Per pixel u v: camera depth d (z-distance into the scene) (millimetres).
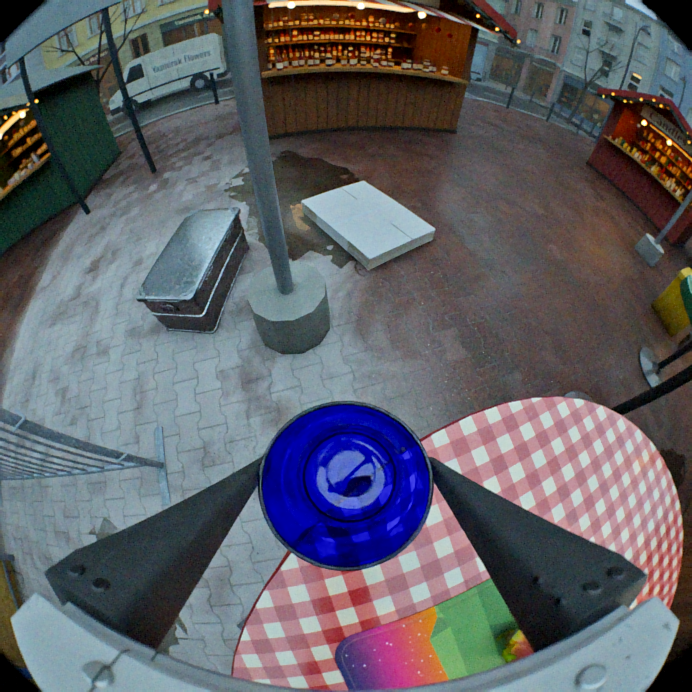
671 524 160
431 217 2125
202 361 1436
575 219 2445
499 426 259
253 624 162
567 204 2628
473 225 2111
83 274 1825
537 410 266
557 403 270
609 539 180
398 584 187
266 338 1403
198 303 1304
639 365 1470
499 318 1624
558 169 3364
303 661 144
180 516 67
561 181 3053
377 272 1775
